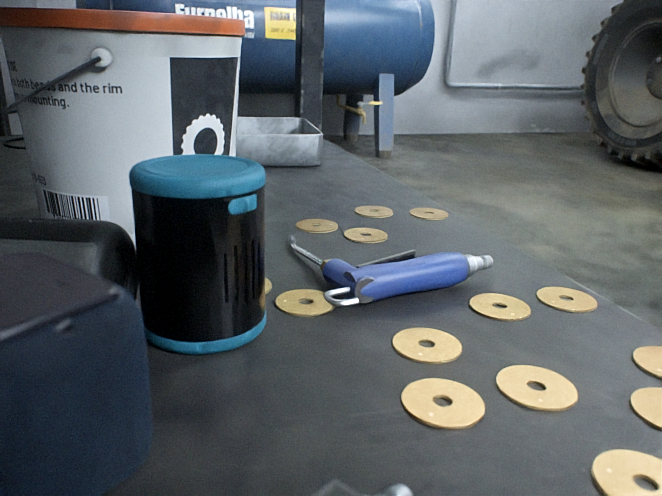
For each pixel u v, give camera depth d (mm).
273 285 456
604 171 1812
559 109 2604
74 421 210
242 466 262
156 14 445
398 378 335
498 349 372
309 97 1199
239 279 344
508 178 1663
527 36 2437
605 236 1172
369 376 336
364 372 340
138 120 472
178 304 338
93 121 466
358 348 367
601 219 1290
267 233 578
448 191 1488
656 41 1826
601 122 1977
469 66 2404
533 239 1137
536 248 1086
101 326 215
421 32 1796
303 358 353
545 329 401
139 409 237
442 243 568
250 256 347
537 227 1215
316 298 431
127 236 359
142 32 447
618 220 1288
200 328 343
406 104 2377
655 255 1073
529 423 299
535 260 531
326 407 306
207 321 343
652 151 1786
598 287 917
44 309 208
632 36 1857
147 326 358
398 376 337
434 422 294
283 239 562
